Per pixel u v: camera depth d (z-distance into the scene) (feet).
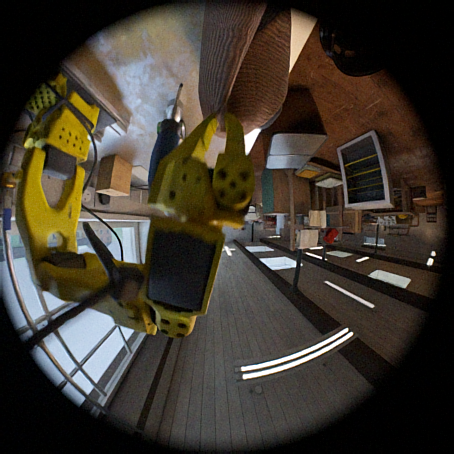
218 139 0.780
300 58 0.791
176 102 0.314
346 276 7.914
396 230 9.215
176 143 0.315
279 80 0.211
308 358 1.753
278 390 1.714
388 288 3.698
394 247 9.418
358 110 1.261
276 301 7.064
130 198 1.926
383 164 1.528
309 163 3.804
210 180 0.179
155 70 0.231
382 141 1.646
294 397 1.344
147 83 0.280
